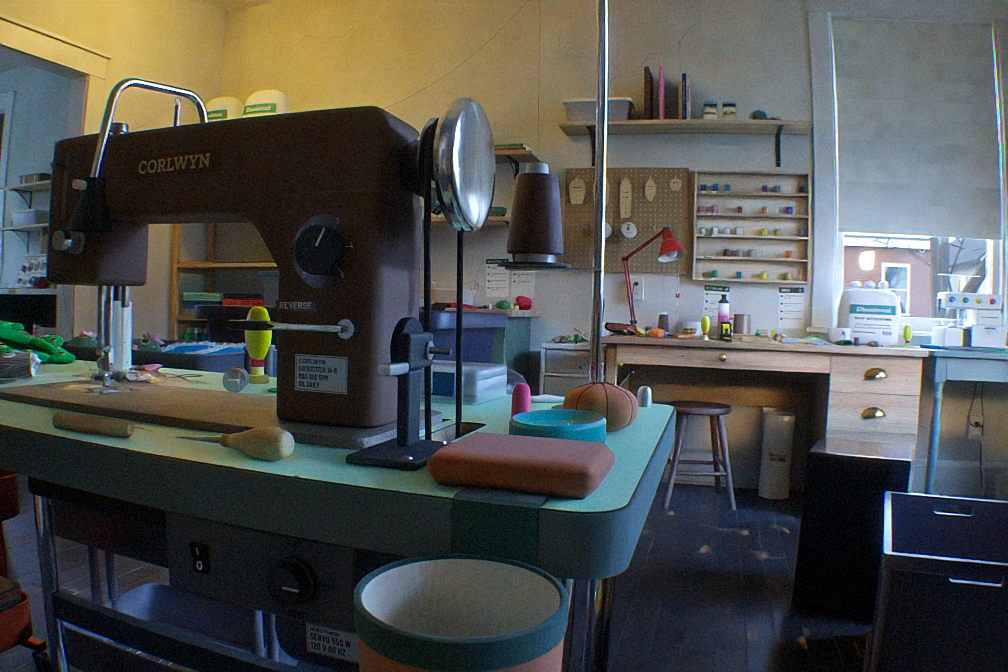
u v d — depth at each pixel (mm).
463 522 398
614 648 1745
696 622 1898
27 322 4852
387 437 568
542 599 371
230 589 465
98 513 1177
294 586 429
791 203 3404
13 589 1313
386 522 415
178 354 1102
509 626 389
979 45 3063
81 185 609
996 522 1586
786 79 3389
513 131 3841
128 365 1011
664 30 3570
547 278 3809
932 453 2714
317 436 541
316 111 589
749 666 1618
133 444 499
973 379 2651
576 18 3711
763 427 3336
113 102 632
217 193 620
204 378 971
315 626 628
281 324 574
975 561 1174
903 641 1249
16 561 1998
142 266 739
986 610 1165
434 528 406
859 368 2788
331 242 562
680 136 3570
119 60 3559
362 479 439
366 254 570
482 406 799
